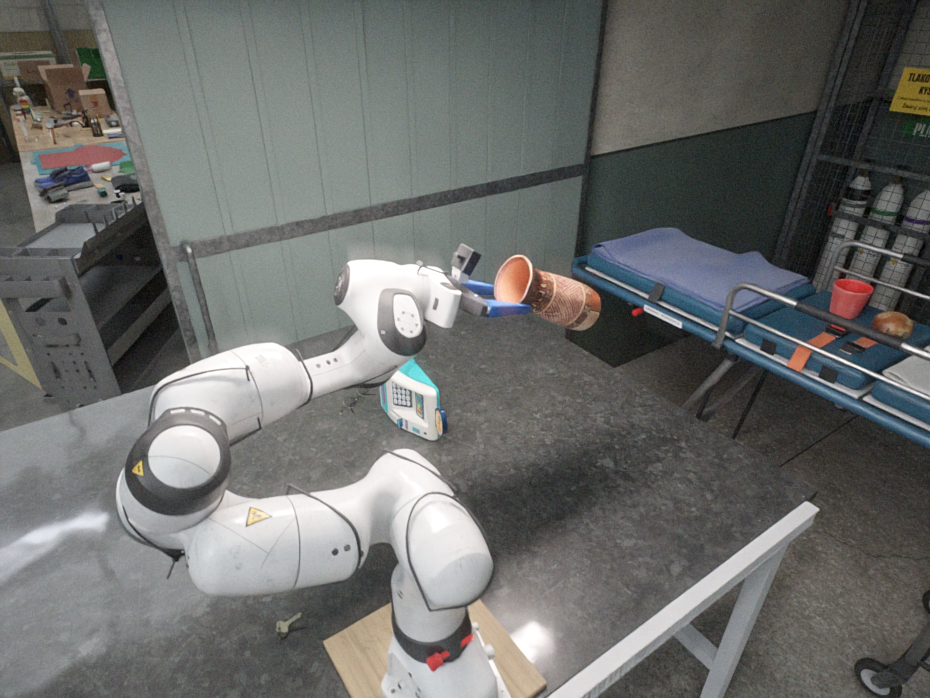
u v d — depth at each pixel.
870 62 3.425
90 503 1.331
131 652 1.036
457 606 0.737
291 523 0.687
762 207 3.556
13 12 6.827
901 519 2.473
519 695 0.957
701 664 1.955
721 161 3.133
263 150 1.758
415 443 1.495
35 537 1.252
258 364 0.763
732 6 2.672
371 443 1.496
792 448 2.846
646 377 3.359
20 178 6.826
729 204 3.350
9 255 2.332
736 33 2.764
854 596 2.168
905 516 2.487
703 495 1.339
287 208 1.875
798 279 2.085
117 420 1.582
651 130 2.736
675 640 2.025
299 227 1.921
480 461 1.437
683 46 2.614
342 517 0.717
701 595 1.126
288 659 1.022
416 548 0.745
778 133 3.307
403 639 0.897
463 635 0.908
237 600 1.120
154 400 0.708
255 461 1.443
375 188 2.010
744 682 1.906
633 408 1.611
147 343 3.011
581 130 2.409
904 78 3.025
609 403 1.631
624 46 2.430
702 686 1.895
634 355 3.499
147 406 1.633
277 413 0.785
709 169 3.106
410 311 0.928
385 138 1.954
